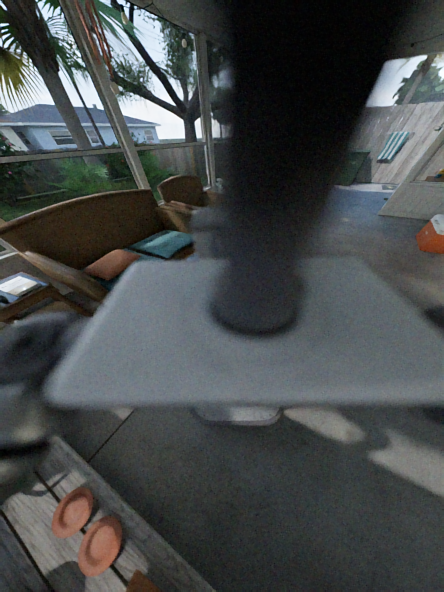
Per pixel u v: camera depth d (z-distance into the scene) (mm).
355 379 115
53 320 200
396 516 716
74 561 552
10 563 552
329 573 627
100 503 638
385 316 152
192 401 113
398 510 727
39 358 171
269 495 765
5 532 596
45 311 1444
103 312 165
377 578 618
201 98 2074
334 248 2343
